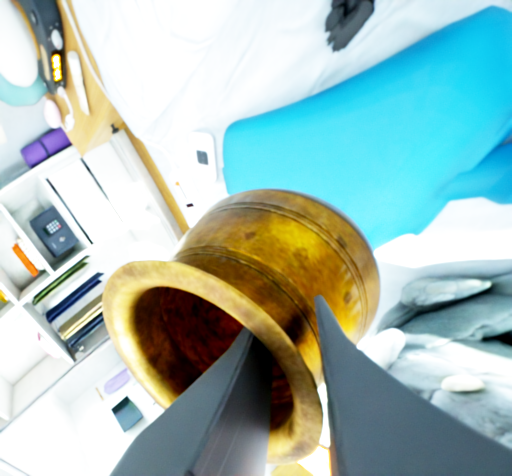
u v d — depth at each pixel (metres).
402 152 0.202
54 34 0.499
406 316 0.277
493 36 0.168
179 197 0.597
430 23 0.195
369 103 0.201
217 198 0.497
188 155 0.459
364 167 0.222
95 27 0.295
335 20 0.214
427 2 0.192
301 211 0.096
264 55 0.261
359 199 0.241
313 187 0.271
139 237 2.160
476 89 0.176
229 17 0.268
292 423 0.087
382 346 0.251
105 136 0.813
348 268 0.090
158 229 1.786
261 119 0.273
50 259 1.961
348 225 0.094
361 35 0.214
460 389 0.180
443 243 0.252
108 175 1.439
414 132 0.194
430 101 0.184
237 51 0.277
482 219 0.228
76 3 0.303
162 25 0.238
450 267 0.261
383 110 0.198
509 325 0.223
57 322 2.039
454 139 0.189
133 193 1.552
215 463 0.053
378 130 0.204
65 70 0.582
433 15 0.193
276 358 0.070
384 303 0.342
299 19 0.233
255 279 0.085
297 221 0.094
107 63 0.316
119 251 2.206
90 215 1.483
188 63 0.267
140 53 0.268
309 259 0.087
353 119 0.211
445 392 0.190
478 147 0.187
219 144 0.383
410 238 0.267
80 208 1.441
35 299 1.600
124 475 0.051
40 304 1.878
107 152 1.381
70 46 0.525
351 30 0.211
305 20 0.231
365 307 0.097
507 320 0.223
